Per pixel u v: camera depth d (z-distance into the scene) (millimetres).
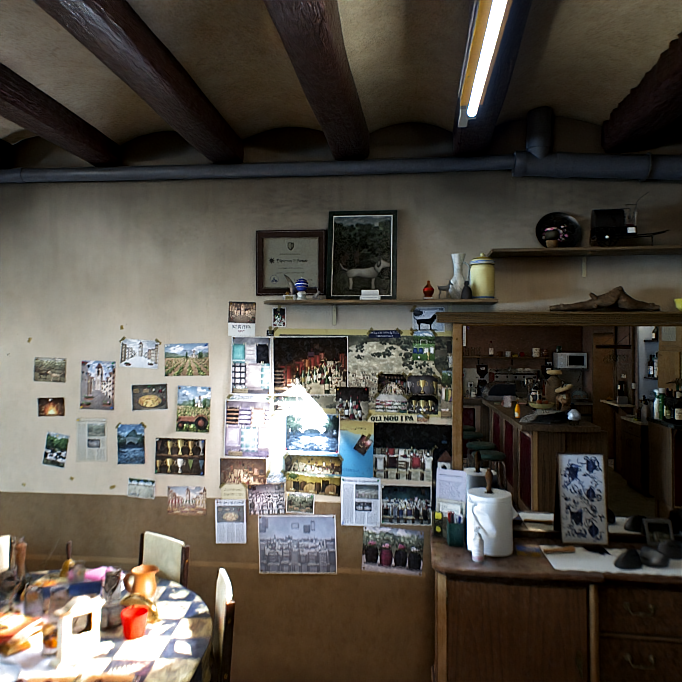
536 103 2839
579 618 2470
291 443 3141
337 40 1983
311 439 3128
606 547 2794
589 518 2849
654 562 2543
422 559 3054
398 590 3069
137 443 3243
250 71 2520
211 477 3192
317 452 3124
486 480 2729
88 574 2827
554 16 2072
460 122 2486
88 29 1822
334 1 1863
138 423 3244
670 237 2931
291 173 3082
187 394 3212
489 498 2640
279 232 3134
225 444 3184
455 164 2967
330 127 2619
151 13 2012
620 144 2838
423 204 3074
